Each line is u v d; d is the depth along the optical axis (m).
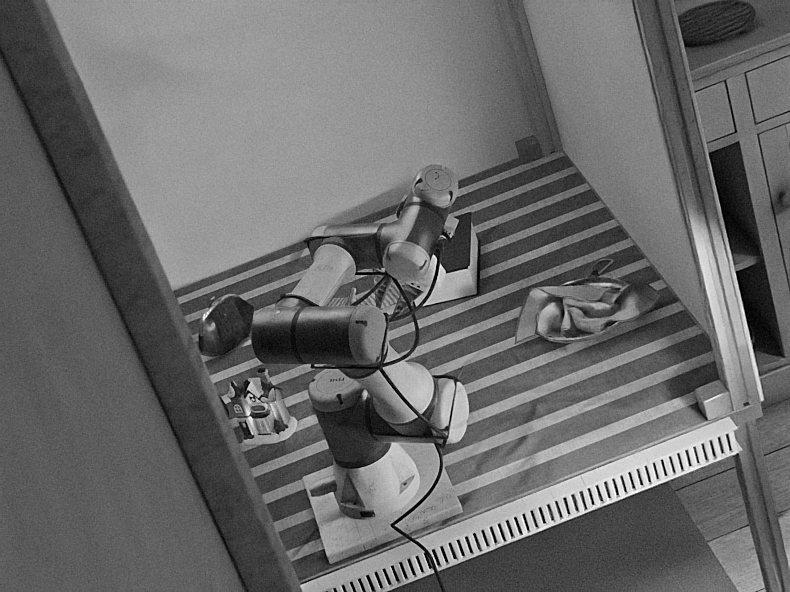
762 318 3.946
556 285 2.846
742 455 2.483
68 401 0.467
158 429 0.652
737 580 3.455
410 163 3.219
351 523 2.456
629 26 2.357
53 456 0.413
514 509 2.402
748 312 4.020
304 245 3.228
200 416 0.699
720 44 3.486
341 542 2.427
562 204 3.063
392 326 2.895
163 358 0.683
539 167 3.203
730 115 3.512
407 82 3.140
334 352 2.150
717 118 3.509
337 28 3.062
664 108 2.177
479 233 3.067
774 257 3.699
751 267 3.871
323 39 3.066
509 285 2.891
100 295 0.632
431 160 3.225
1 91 0.575
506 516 2.395
